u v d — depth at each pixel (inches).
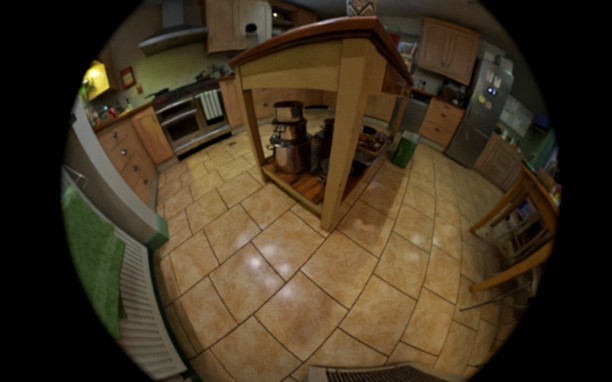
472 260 19.45
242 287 20.10
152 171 36.15
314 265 24.44
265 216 32.77
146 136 32.42
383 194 39.36
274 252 26.12
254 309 17.38
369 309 17.62
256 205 35.24
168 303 13.00
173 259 20.76
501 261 14.31
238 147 60.94
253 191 39.11
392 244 27.24
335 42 8.22
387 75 13.25
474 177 50.64
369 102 87.66
